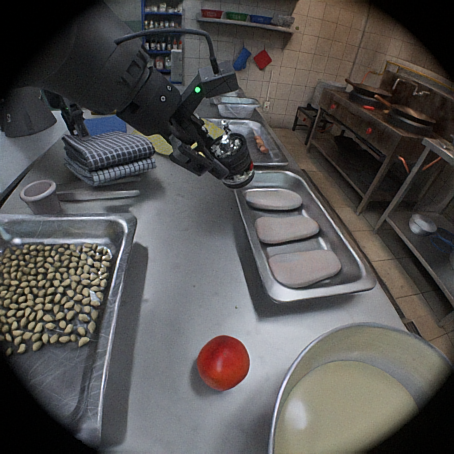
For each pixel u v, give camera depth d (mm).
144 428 204
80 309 278
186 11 2125
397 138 1440
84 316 271
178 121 297
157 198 469
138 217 423
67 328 257
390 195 1884
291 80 2804
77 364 237
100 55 189
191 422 214
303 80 2821
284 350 279
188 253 375
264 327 299
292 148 2779
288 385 216
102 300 297
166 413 217
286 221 430
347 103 1906
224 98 862
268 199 472
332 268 361
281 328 300
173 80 4127
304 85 2869
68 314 268
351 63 2723
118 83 216
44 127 875
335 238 397
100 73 198
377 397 219
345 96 2163
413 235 1500
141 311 296
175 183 515
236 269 362
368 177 2015
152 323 286
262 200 468
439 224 1640
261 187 527
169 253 371
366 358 246
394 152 1493
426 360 209
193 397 232
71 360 238
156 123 267
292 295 294
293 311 319
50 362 232
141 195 471
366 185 1954
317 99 2683
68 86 199
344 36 2479
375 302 341
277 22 2317
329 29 2412
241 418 221
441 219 1695
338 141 2529
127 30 204
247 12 2212
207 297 322
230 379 214
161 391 232
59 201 432
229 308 313
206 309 309
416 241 1457
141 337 272
